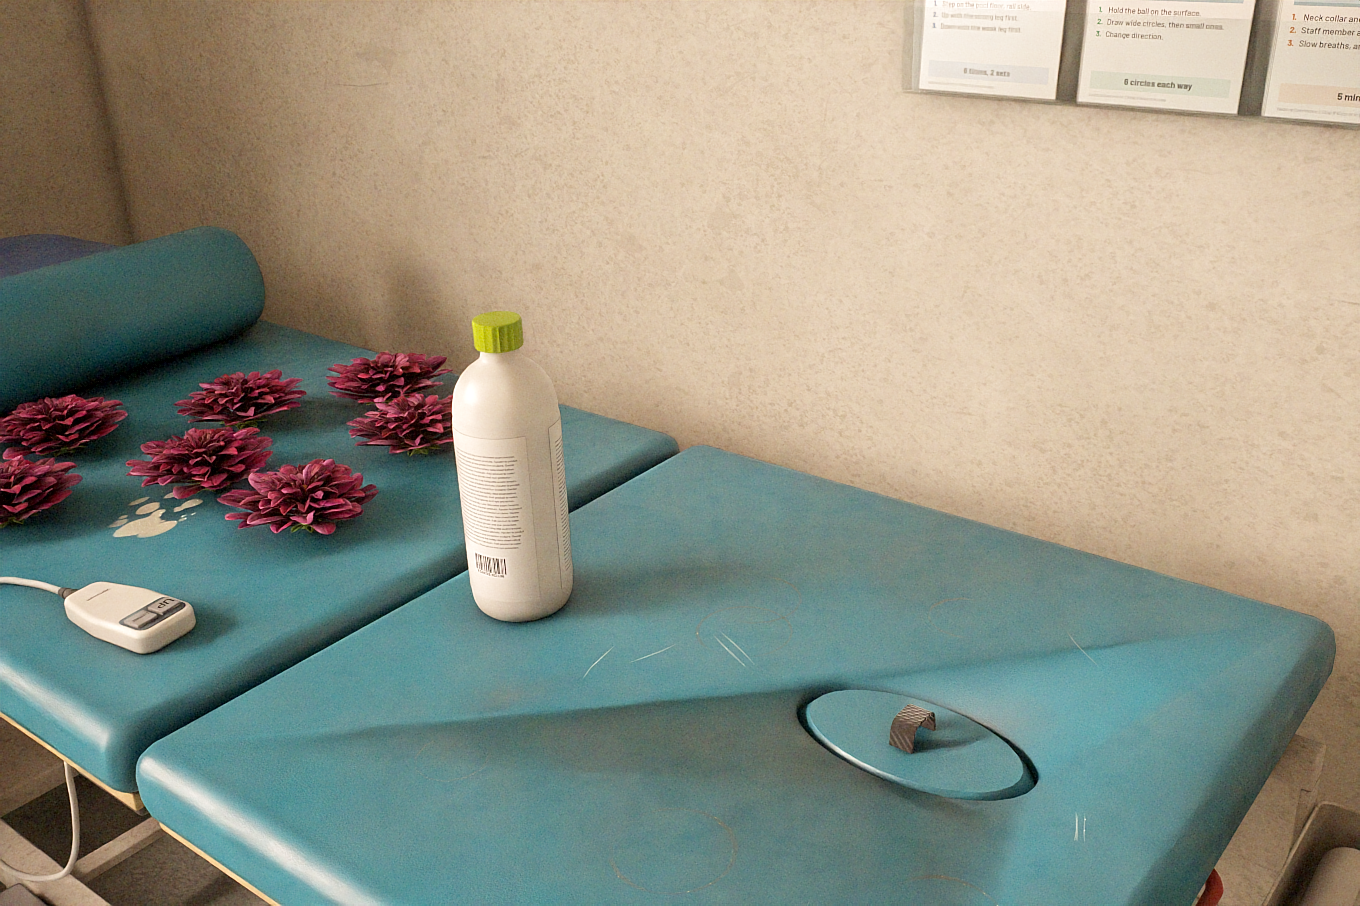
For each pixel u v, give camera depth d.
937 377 1.426
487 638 1.078
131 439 1.485
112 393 1.618
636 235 1.624
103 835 1.760
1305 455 1.210
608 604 1.120
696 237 1.566
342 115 1.893
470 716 0.981
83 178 2.278
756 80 1.439
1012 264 1.326
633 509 1.280
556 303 1.753
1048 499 1.393
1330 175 1.117
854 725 0.952
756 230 1.508
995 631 1.059
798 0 1.373
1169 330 1.249
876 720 0.957
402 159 1.845
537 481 1.047
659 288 1.630
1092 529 1.373
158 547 1.245
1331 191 1.121
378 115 1.844
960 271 1.365
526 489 1.044
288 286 2.123
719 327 1.592
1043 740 0.929
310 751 0.949
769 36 1.410
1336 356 1.164
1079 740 0.928
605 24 1.541
